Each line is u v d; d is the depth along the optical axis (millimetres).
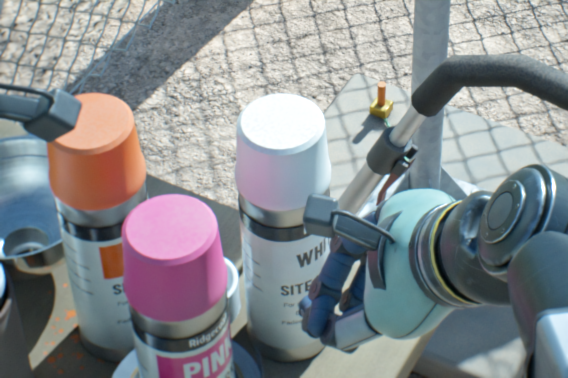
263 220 1017
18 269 1104
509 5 2660
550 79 1292
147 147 2387
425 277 815
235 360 1065
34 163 1199
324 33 2600
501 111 2452
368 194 1498
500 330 2044
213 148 2386
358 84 2421
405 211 862
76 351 1127
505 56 1311
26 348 1020
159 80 2507
